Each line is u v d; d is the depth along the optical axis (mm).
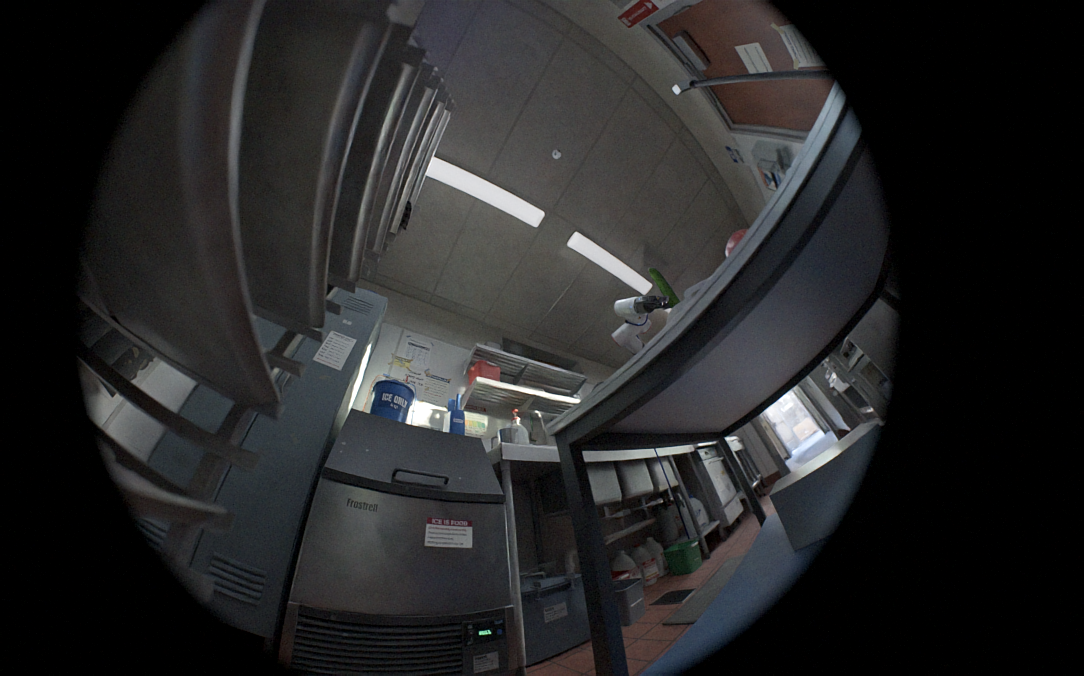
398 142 416
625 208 1783
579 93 1244
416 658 215
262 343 818
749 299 224
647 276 2197
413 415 1411
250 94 127
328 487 470
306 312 307
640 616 450
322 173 198
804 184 149
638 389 363
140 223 64
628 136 1411
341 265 425
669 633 276
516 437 1085
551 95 1265
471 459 842
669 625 319
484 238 1948
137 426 246
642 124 1340
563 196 1735
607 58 1062
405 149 432
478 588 413
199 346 140
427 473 639
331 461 544
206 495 117
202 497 107
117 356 177
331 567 321
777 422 4056
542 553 924
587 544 296
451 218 1827
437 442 873
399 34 162
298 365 295
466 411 1621
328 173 204
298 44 111
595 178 1636
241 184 183
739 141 945
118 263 73
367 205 369
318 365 915
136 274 84
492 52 1081
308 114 156
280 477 527
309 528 366
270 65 115
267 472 512
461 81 1201
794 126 494
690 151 1415
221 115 59
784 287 264
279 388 739
